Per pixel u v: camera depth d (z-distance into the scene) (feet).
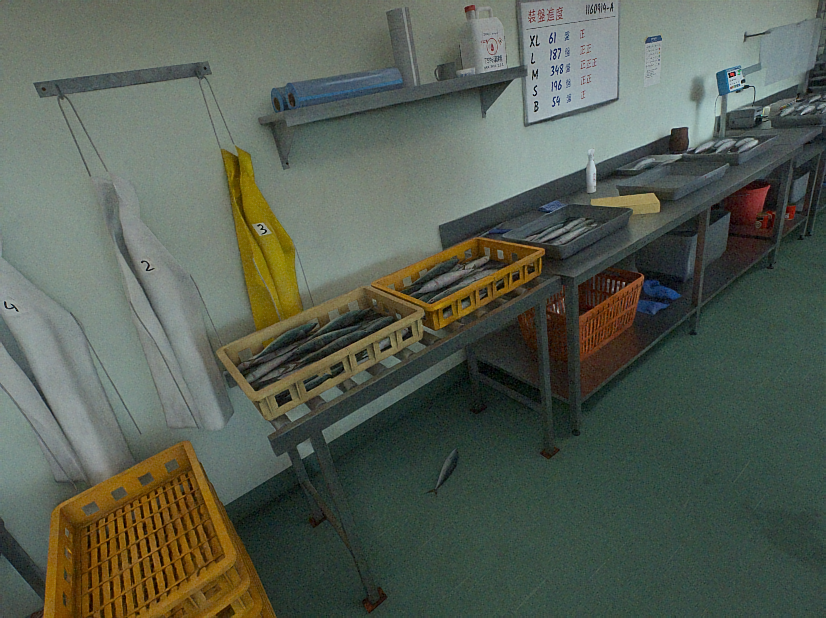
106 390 5.195
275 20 5.272
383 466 7.118
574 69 8.417
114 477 4.592
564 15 7.919
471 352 7.396
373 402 7.622
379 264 6.993
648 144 10.515
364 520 6.259
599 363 7.419
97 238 4.784
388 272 7.132
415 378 8.063
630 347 7.661
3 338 4.491
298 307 5.872
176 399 5.445
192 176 5.167
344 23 5.752
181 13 4.727
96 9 4.328
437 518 6.070
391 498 6.518
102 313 4.982
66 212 4.577
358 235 6.645
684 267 9.147
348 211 6.450
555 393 6.943
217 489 6.327
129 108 4.669
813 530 5.027
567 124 8.773
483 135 7.584
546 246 6.173
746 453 6.097
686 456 6.232
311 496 5.839
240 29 5.083
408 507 6.320
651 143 10.580
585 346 7.906
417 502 6.369
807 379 7.126
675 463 6.162
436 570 5.414
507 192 8.263
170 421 5.596
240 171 5.451
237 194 5.457
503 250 6.255
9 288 4.250
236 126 5.309
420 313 4.700
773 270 10.451
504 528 5.751
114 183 4.581
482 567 5.343
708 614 4.484
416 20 6.332
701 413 6.893
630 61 9.452
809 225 11.616
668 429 6.727
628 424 6.965
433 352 4.723
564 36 8.048
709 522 5.328
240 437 6.336
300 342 5.211
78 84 4.374
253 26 5.153
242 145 5.399
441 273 5.930
